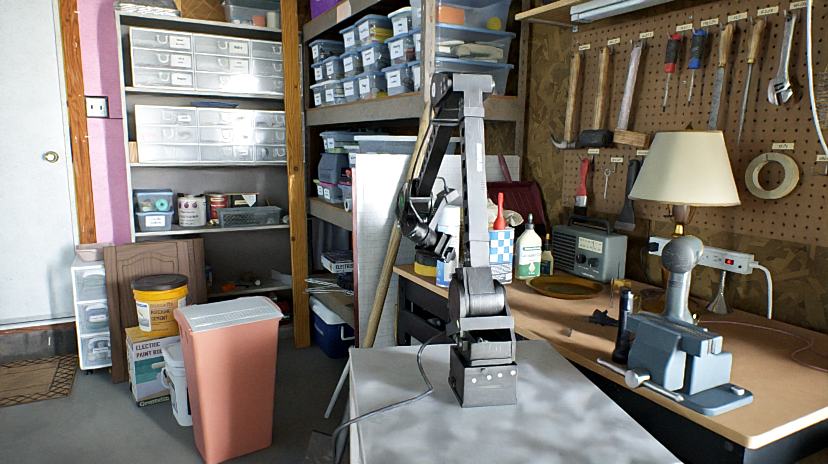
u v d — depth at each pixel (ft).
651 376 2.820
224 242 11.276
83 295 9.017
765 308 4.566
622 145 5.687
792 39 4.063
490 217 5.528
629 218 5.454
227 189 11.137
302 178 10.480
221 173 11.032
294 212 10.460
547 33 6.688
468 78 2.935
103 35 9.740
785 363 3.440
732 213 4.687
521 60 6.881
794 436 2.883
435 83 3.197
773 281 4.494
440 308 5.252
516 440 2.424
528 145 7.141
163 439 7.400
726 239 4.830
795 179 4.108
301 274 10.627
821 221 4.082
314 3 10.088
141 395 8.249
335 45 9.903
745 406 2.856
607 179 5.738
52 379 9.113
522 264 5.421
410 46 7.683
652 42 5.285
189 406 7.695
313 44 9.997
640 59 5.420
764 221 4.453
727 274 4.842
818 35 4.019
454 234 5.066
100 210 10.158
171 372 7.677
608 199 5.901
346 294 9.845
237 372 6.762
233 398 6.804
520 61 6.877
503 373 2.716
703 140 4.023
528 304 4.626
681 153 4.055
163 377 8.402
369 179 6.098
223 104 10.193
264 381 7.013
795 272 4.339
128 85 10.011
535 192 6.938
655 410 3.105
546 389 2.937
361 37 8.091
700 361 2.855
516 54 7.239
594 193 6.074
